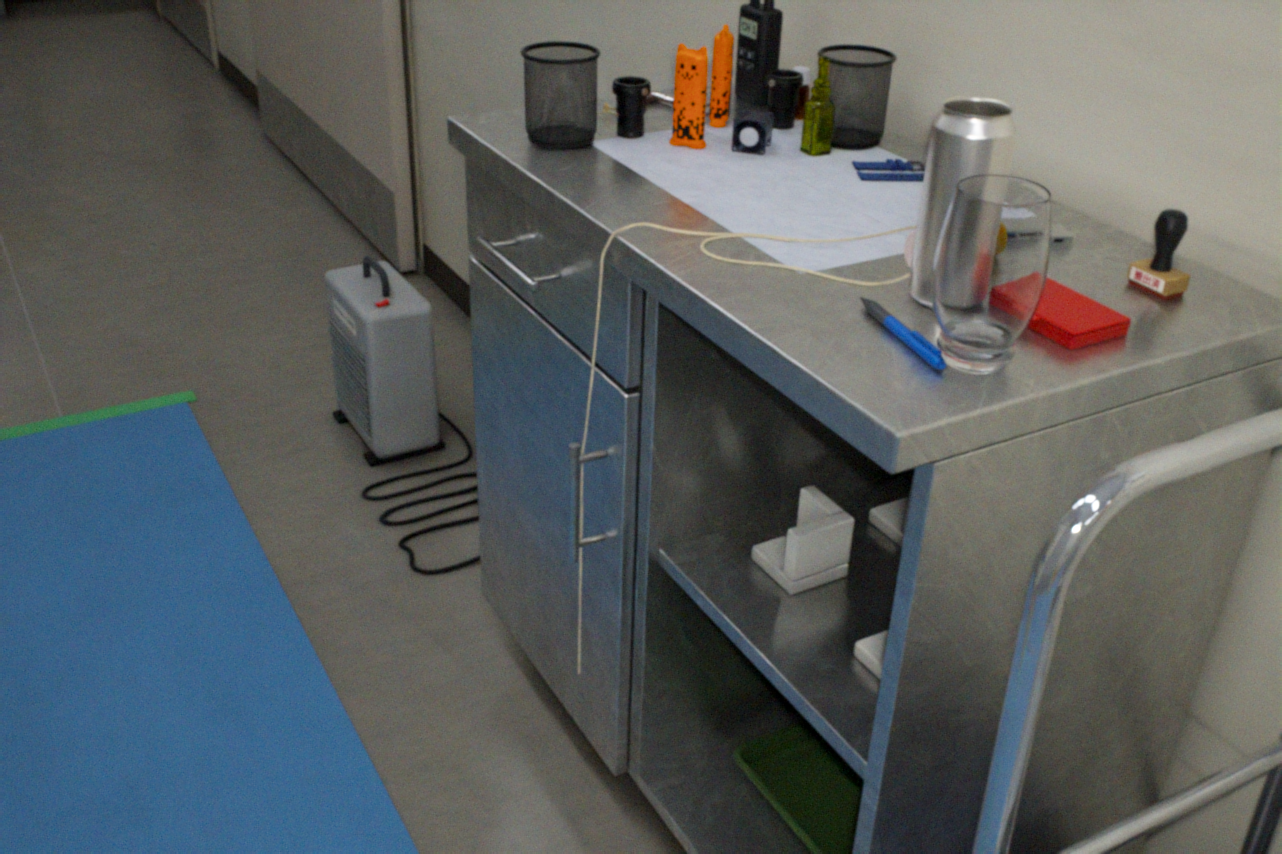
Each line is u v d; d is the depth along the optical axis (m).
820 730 1.177
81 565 2.081
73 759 1.708
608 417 1.352
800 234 1.214
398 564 2.113
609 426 1.355
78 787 1.665
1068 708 1.184
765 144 1.413
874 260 1.164
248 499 2.268
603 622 1.491
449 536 2.186
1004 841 0.918
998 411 0.932
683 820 1.493
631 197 1.291
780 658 1.241
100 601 2.001
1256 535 1.196
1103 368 0.987
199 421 2.501
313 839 1.601
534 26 2.314
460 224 2.878
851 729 1.158
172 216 3.449
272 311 2.947
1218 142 1.139
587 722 1.612
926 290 1.061
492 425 1.676
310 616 1.988
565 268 1.363
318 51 3.337
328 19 3.196
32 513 2.205
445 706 1.821
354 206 3.360
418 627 1.973
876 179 1.354
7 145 3.928
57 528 2.169
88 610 1.981
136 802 1.646
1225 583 1.224
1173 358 1.012
